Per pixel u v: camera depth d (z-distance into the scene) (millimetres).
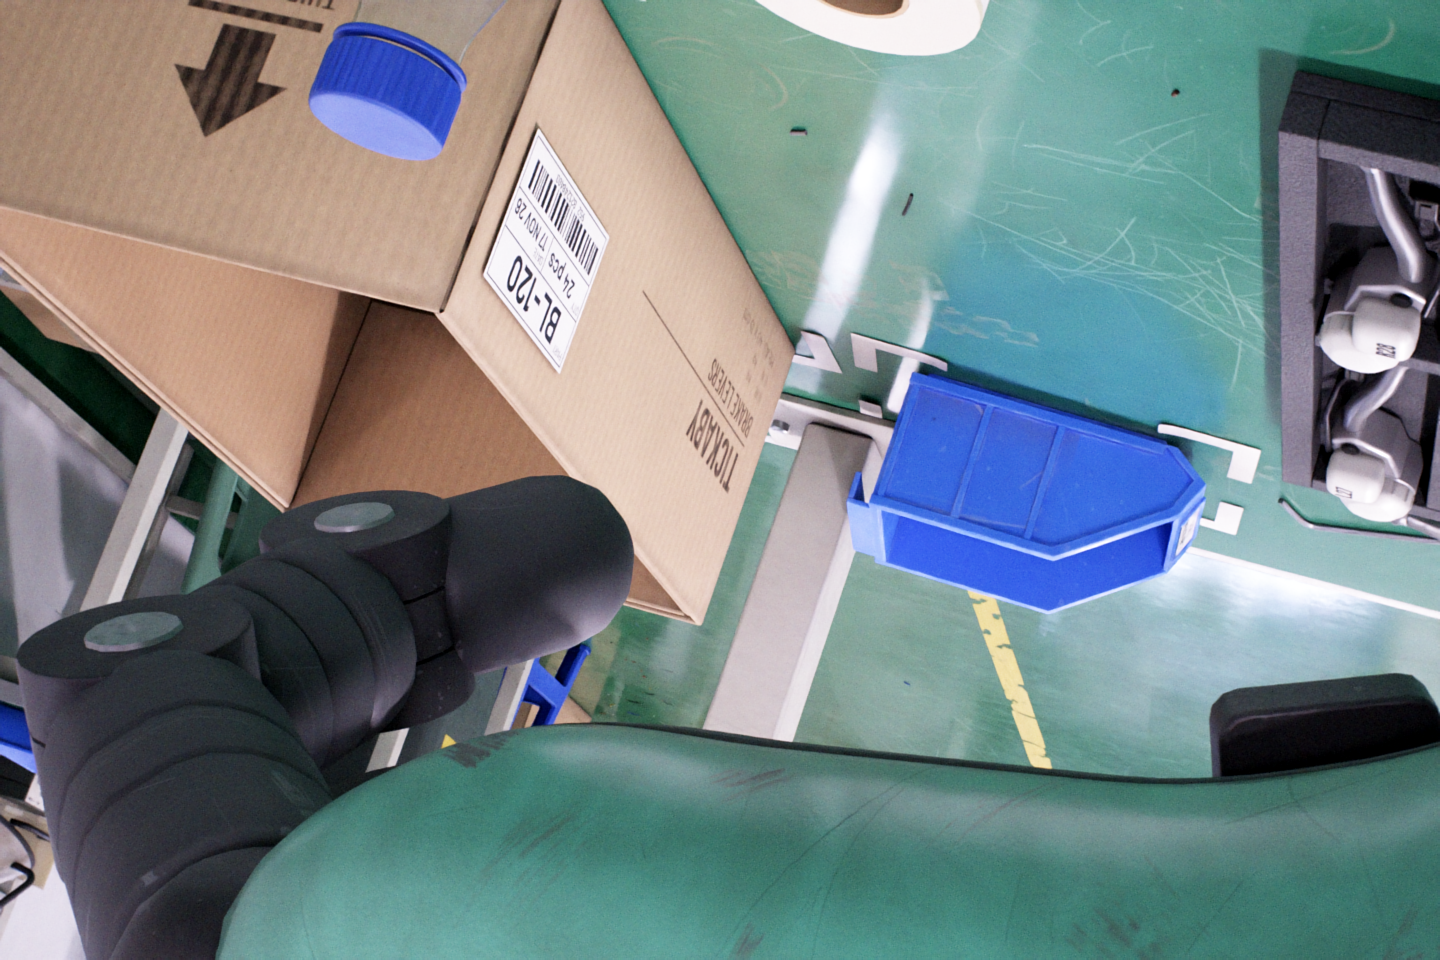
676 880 180
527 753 195
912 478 1408
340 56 659
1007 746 6195
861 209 1250
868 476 1547
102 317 1280
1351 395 1243
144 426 5860
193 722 242
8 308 5246
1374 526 1425
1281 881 161
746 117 1194
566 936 182
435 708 297
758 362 1407
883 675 5936
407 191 1078
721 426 1379
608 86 1152
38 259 1222
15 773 4756
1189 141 1074
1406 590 1506
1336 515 1428
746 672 1514
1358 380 1206
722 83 1169
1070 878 169
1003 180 1168
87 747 246
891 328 1384
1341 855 160
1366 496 1253
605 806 187
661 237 1246
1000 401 1412
